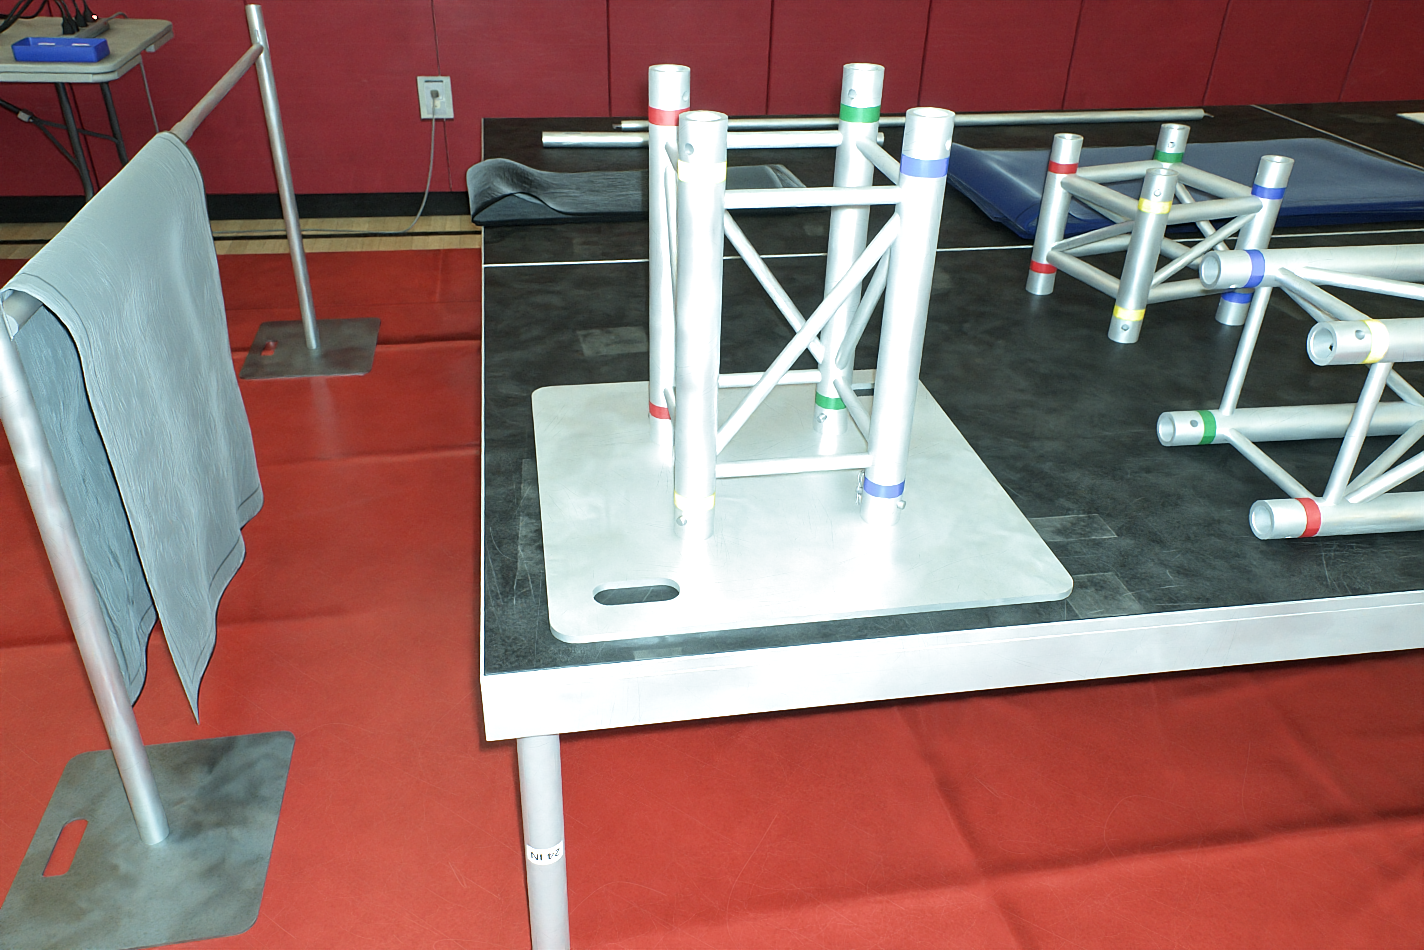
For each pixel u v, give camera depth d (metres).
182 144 1.999
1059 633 1.255
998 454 1.577
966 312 2.034
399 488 2.603
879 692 1.252
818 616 1.232
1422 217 2.573
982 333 1.952
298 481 2.618
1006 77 4.424
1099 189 1.932
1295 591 1.313
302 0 3.855
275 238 4.065
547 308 1.995
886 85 4.355
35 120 3.385
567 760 1.871
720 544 1.344
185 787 1.796
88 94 3.890
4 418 1.330
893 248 1.221
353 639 2.128
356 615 2.191
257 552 2.366
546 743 1.247
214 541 1.987
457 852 1.702
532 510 1.416
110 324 1.530
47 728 1.910
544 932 1.406
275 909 1.610
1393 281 1.433
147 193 1.775
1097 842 1.755
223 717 1.940
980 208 2.586
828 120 3.198
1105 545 1.384
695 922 1.606
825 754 1.899
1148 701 2.041
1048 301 2.091
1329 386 1.799
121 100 3.916
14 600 2.207
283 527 2.450
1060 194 2.023
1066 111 3.478
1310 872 1.722
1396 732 1.995
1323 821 1.810
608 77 4.194
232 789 1.794
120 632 1.705
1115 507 1.462
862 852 1.723
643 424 1.604
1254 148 2.956
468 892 1.641
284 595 2.240
